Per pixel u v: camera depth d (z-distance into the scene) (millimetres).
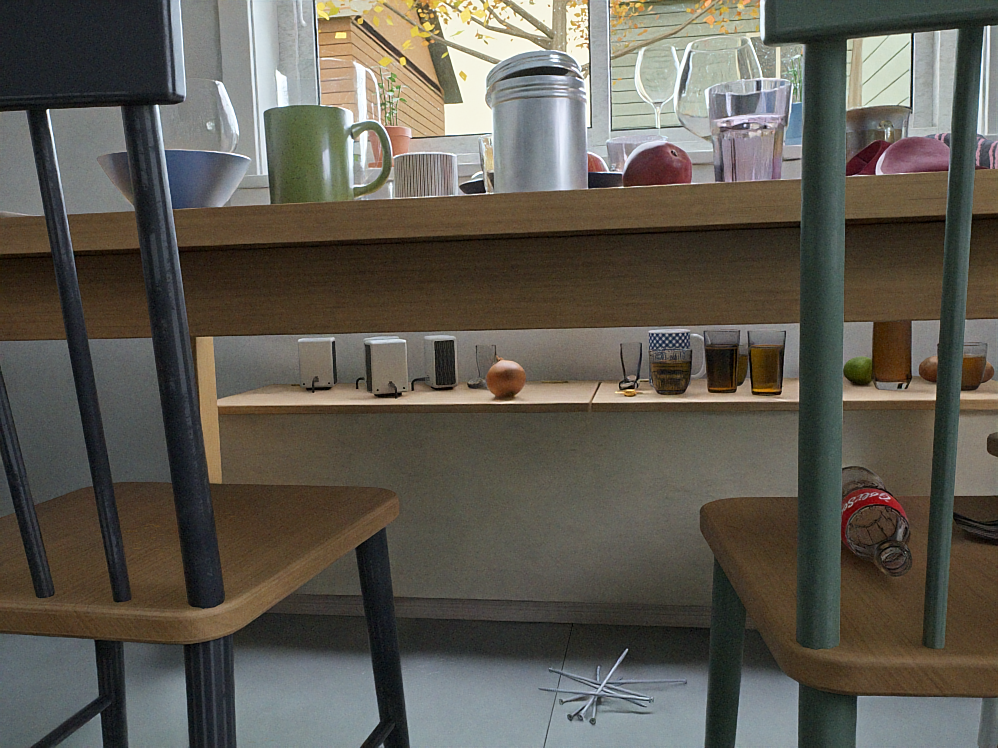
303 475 1846
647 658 1625
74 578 725
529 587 1790
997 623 574
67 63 543
